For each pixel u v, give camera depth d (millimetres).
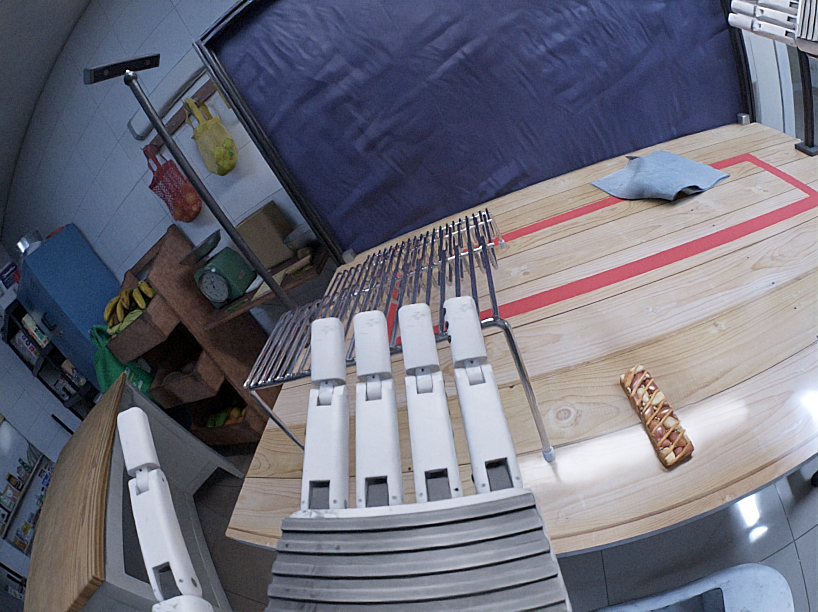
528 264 540
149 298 1525
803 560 250
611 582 601
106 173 1257
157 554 69
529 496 77
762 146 415
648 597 367
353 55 618
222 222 533
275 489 414
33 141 1065
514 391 371
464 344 131
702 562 484
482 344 131
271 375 287
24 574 817
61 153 1150
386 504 94
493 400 115
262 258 1392
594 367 337
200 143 1127
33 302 1281
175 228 1414
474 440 105
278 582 63
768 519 425
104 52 851
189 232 1476
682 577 490
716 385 235
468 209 831
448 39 579
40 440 1609
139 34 837
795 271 235
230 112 1111
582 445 280
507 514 75
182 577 66
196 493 1672
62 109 987
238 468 1702
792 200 292
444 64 617
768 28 112
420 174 792
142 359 1617
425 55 608
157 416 1289
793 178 312
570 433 296
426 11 542
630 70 542
